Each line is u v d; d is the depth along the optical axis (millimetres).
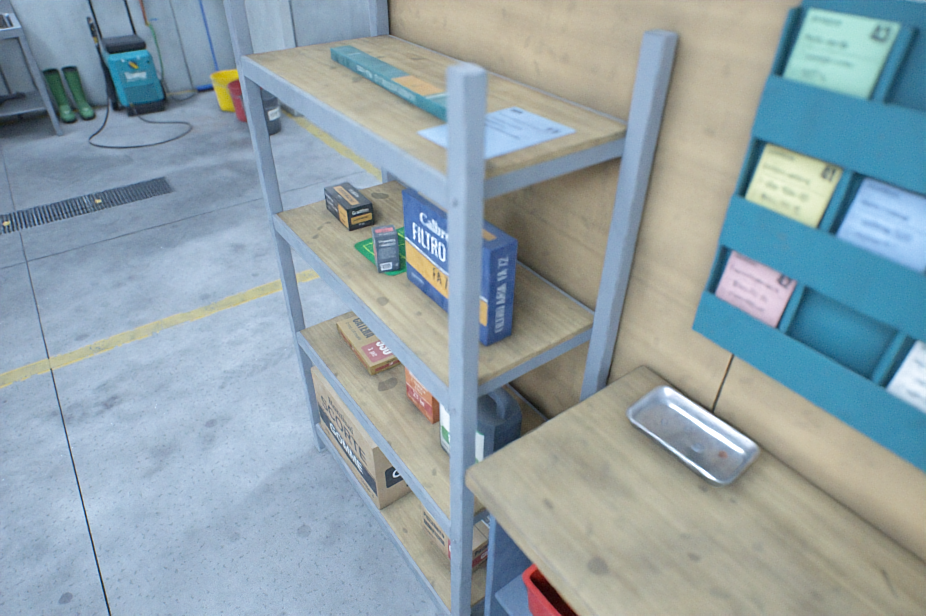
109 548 1805
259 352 2550
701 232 962
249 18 5054
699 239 970
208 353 2541
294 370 2461
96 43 4625
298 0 5744
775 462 978
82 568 1751
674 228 1004
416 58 1310
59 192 3790
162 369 2457
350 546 1823
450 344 949
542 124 971
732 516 895
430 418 1498
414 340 1147
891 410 774
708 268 975
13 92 4780
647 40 869
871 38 671
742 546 855
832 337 838
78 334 2635
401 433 1477
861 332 801
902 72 662
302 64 1263
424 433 1478
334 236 1468
